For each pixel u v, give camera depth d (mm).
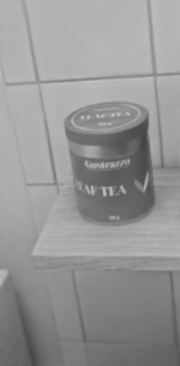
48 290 846
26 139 729
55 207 642
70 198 658
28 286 856
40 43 664
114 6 629
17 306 816
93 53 659
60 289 841
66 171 741
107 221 588
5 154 751
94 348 887
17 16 653
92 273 816
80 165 571
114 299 832
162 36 636
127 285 815
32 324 892
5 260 839
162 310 826
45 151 732
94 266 554
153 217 597
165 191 646
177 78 656
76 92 686
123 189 571
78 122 574
